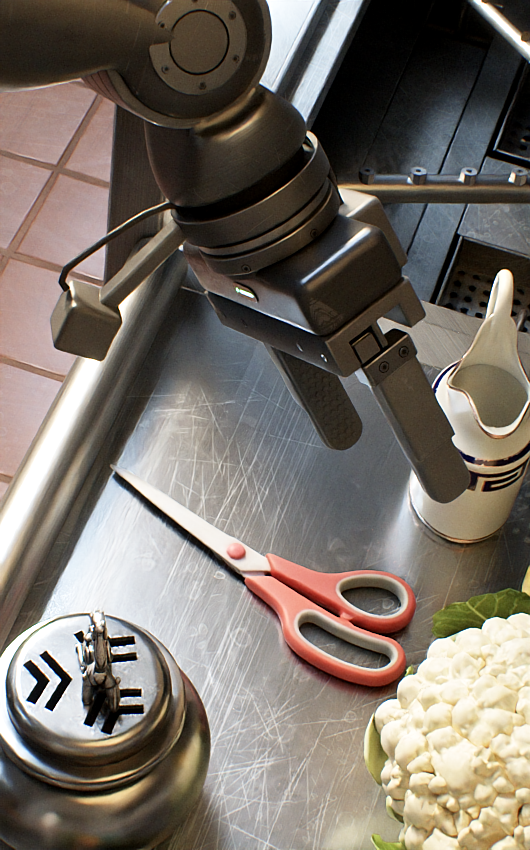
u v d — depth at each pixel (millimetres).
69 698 978
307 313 824
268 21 806
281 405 1250
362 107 1663
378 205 871
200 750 1021
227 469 1215
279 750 1100
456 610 1080
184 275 1279
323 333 829
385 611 1163
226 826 1068
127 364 1215
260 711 1114
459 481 884
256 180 820
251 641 1141
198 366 1263
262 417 1243
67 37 767
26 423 2343
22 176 2591
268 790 1084
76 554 1166
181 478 1207
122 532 1179
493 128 1663
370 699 1126
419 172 1519
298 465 1222
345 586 1163
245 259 841
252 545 1182
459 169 1629
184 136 813
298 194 829
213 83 794
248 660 1133
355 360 838
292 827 1072
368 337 839
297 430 1239
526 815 968
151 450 1218
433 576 1182
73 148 2635
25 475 1150
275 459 1223
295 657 1138
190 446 1223
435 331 1302
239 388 1255
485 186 1529
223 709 1112
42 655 994
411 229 1582
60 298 861
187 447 1222
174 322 1283
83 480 1172
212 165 810
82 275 2498
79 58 774
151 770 983
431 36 1727
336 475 1221
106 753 966
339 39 1469
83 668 980
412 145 1641
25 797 987
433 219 1591
